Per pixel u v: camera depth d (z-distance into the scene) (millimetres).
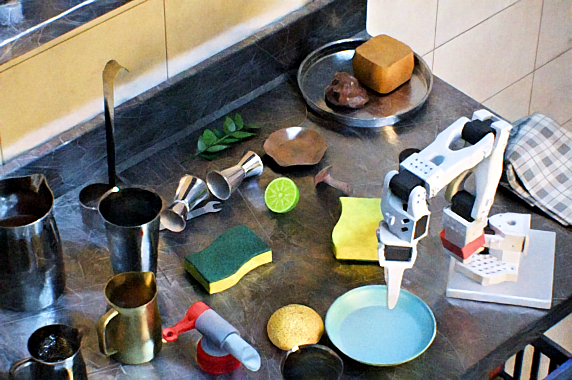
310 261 2378
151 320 2192
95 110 2465
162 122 2543
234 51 2582
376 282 2347
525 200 2466
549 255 2364
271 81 2678
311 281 2347
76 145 2434
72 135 2428
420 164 2135
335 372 2111
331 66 2718
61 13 1950
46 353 2171
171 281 2346
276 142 2569
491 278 2309
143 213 2325
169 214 2430
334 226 2433
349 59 2733
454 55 3064
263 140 2578
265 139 2580
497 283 2321
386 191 2140
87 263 2372
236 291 2332
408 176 2126
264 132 2593
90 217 2406
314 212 2455
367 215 2408
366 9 2759
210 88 2581
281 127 2602
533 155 2480
